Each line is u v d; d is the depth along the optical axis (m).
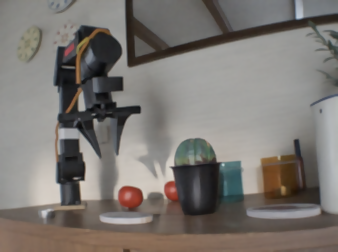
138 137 0.956
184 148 0.516
